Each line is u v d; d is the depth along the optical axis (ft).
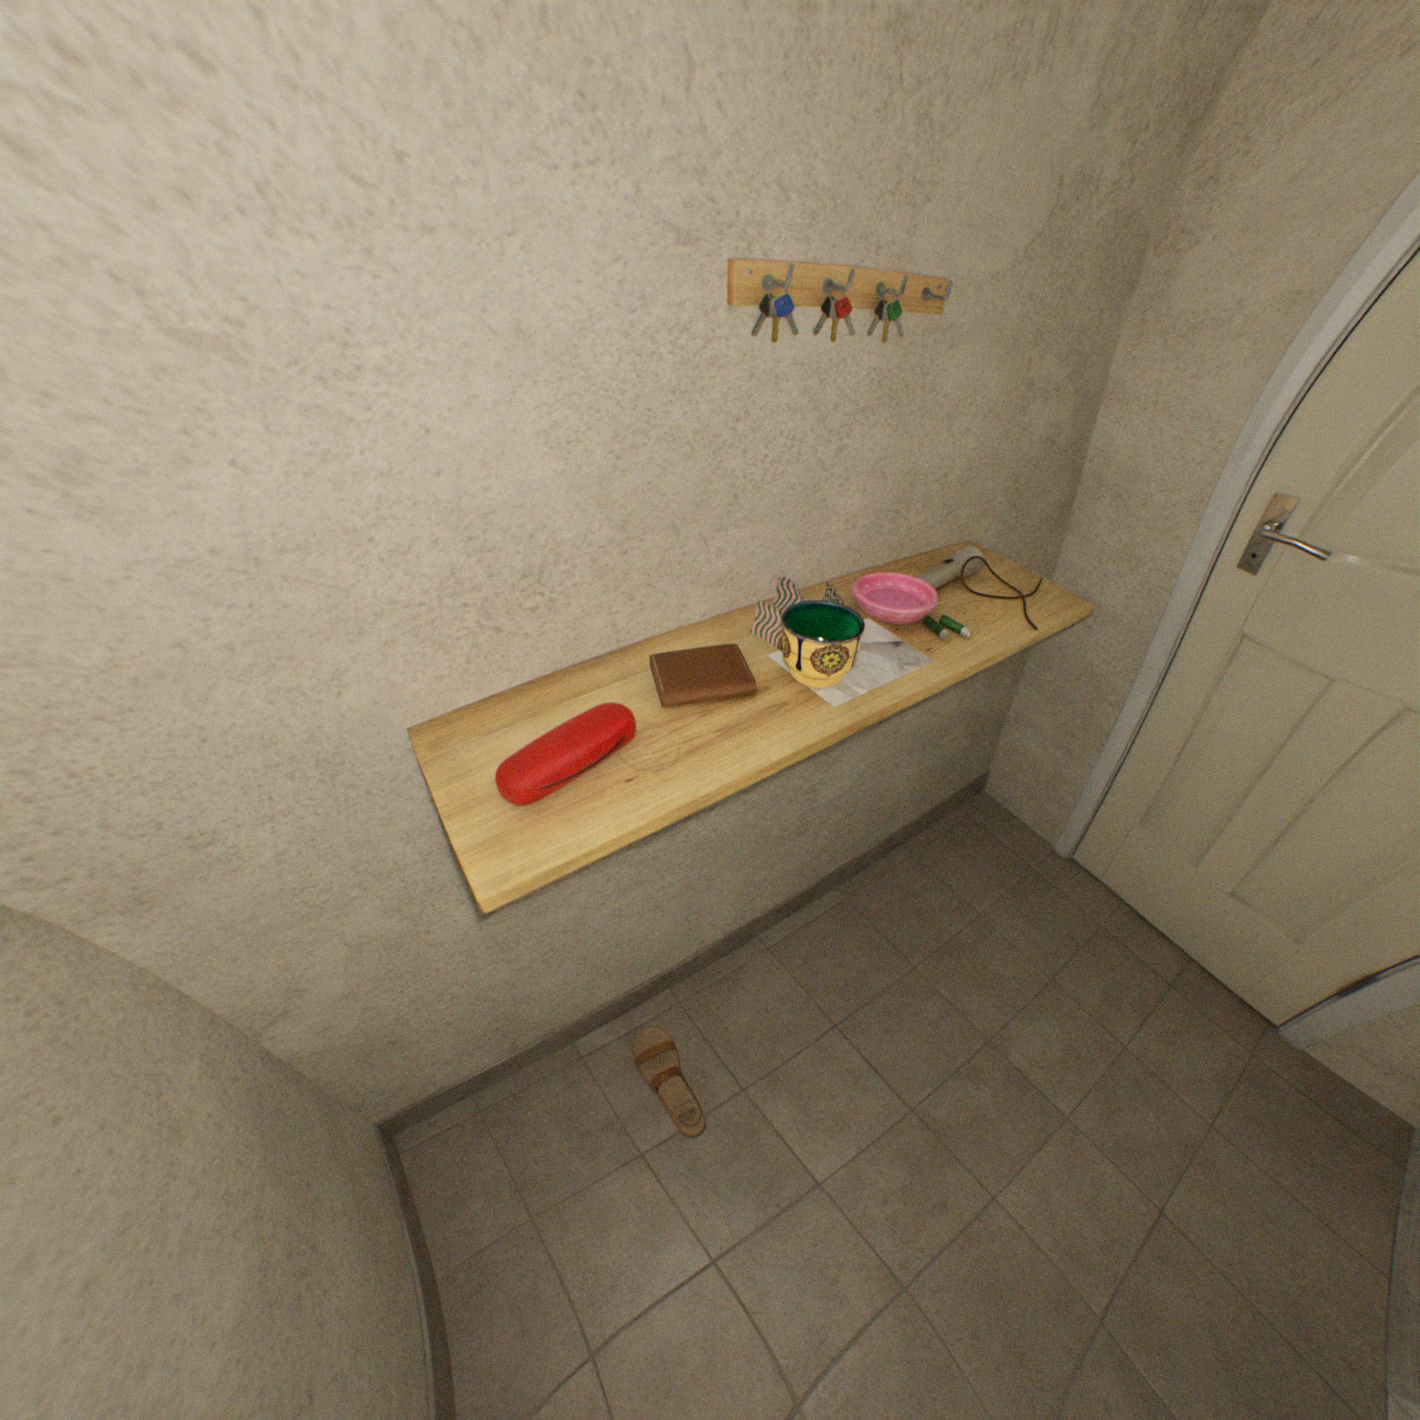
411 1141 3.510
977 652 2.685
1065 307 2.965
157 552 1.396
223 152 1.167
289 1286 1.989
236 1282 1.808
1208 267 2.962
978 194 2.246
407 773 2.293
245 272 1.239
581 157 1.460
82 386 1.213
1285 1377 2.879
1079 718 4.943
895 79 1.820
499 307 1.566
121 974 1.870
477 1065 3.687
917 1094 3.964
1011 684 5.260
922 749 4.867
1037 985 4.585
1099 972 4.648
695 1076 4.046
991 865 5.493
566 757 1.920
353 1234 2.470
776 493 2.623
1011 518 3.825
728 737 2.200
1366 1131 3.685
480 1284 2.960
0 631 1.340
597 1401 2.651
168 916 1.922
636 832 1.896
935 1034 4.303
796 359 2.269
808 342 2.249
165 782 1.694
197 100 1.138
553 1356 2.758
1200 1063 4.002
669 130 1.538
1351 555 2.947
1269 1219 3.293
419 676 2.111
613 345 1.840
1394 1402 2.904
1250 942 4.165
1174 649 3.999
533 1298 2.931
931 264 2.325
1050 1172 3.502
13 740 1.453
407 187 1.307
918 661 2.602
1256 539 3.244
